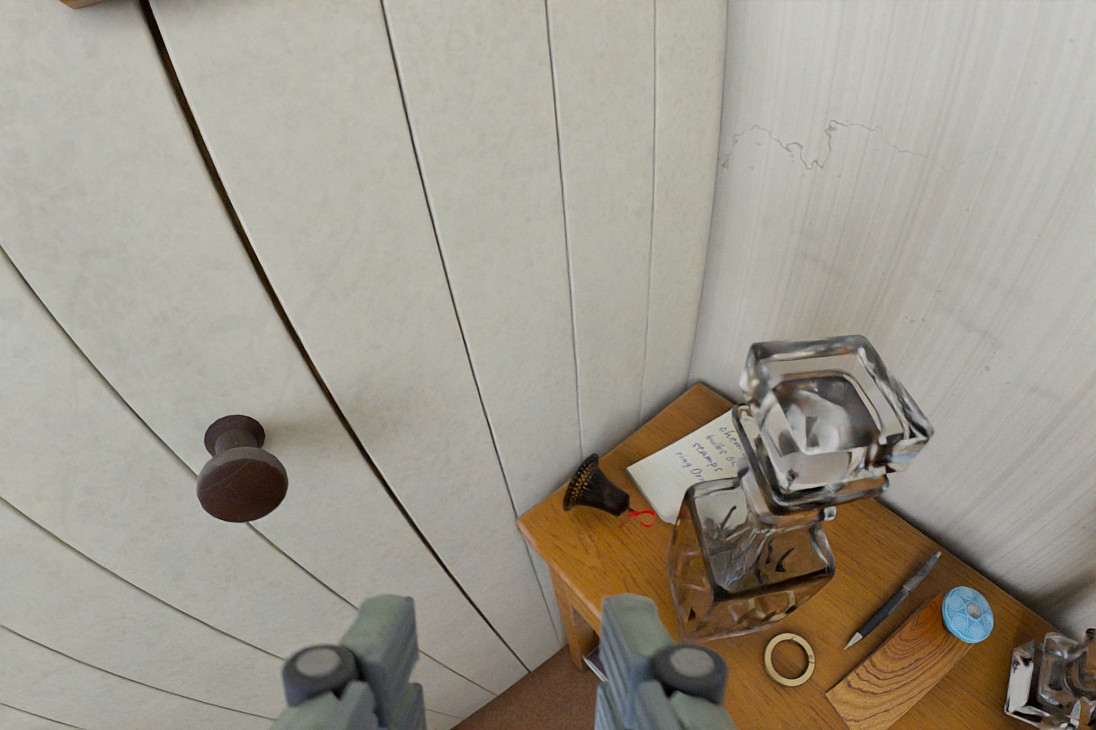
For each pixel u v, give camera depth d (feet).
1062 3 0.400
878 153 0.834
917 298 0.909
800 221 1.097
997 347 0.777
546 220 0.934
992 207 0.677
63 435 0.494
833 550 1.099
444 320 0.898
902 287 0.932
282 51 0.479
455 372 0.988
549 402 1.275
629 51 0.828
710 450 1.412
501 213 0.853
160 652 0.781
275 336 0.679
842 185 0.947
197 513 0.716
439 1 0.567
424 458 1.061
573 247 1.026
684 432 1.512
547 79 0.755
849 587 1.007
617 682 0.266
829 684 0.831
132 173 0.433
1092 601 0.673
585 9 0.717
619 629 0.285
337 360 0.781
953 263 0.798
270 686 1.112
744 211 1.235
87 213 0.415
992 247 0.709
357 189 0.652
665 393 1.759
